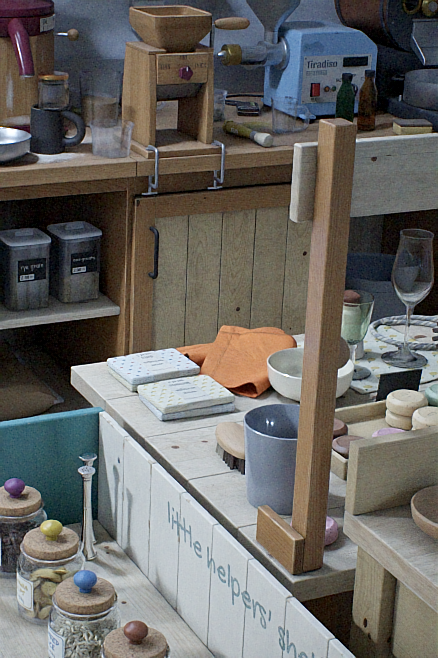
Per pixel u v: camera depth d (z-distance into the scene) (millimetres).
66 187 3450
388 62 4100
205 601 1880
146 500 2022
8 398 3719
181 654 1872
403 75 4107
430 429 1722
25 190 3405
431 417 2098
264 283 3782
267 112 4060
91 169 3412
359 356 2443
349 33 3939
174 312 3686
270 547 1800
